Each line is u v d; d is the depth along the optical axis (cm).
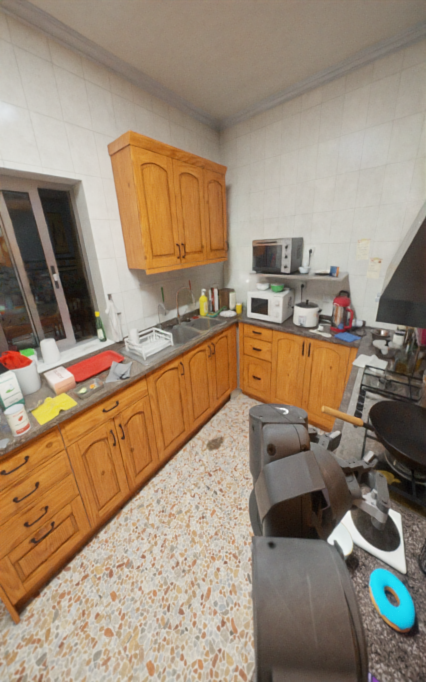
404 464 78.8
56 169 150.7
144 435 177.7
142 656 112.5
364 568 61.4
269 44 160.7
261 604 11.5
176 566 143.2
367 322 221.2
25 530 120.4
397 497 76.4
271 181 245.6
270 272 244.9
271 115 228.8
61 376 146.6
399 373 136.1
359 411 114.2
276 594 11.7
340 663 10.5
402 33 156.8
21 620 125.7
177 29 145.4
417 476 81.6
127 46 155.6
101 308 201.4
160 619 123.3
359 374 144.1
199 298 287.5
